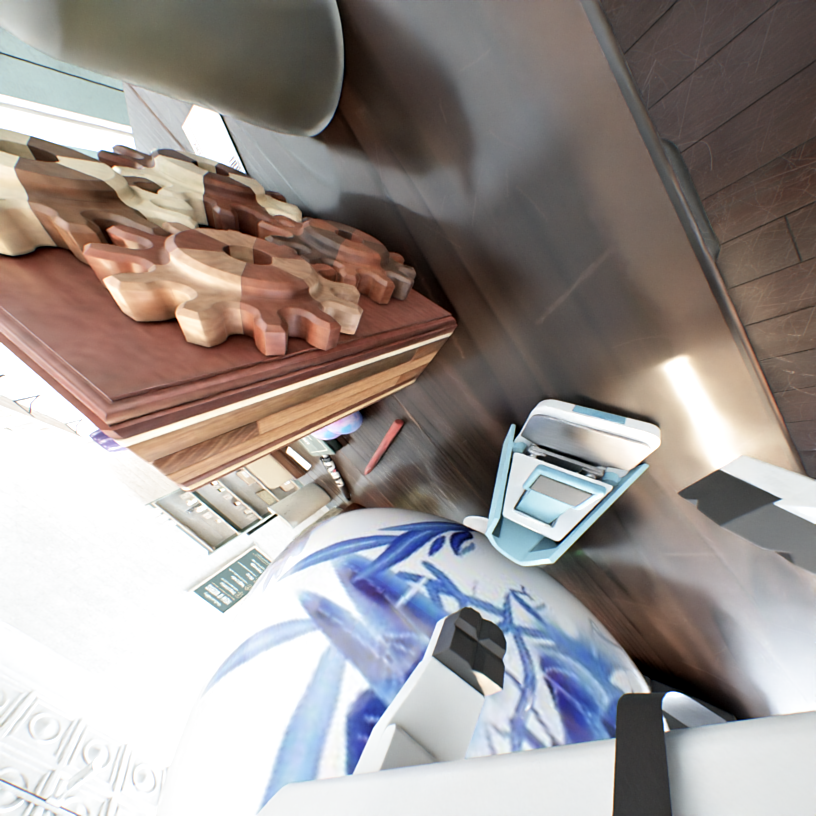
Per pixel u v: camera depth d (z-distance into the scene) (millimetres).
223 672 117
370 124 104
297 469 511
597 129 75
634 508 151
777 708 195
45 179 60
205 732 103
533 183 89
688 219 77
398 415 220
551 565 239
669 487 132
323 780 57
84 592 2914
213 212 92
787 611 140
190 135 153
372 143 107
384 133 103
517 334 124
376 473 324
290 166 133
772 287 592
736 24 442
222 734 98
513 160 89
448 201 106
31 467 2946
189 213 86
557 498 97
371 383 125
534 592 123
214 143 147
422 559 127
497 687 70
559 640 105
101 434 247
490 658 76
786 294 588
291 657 104
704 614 174
